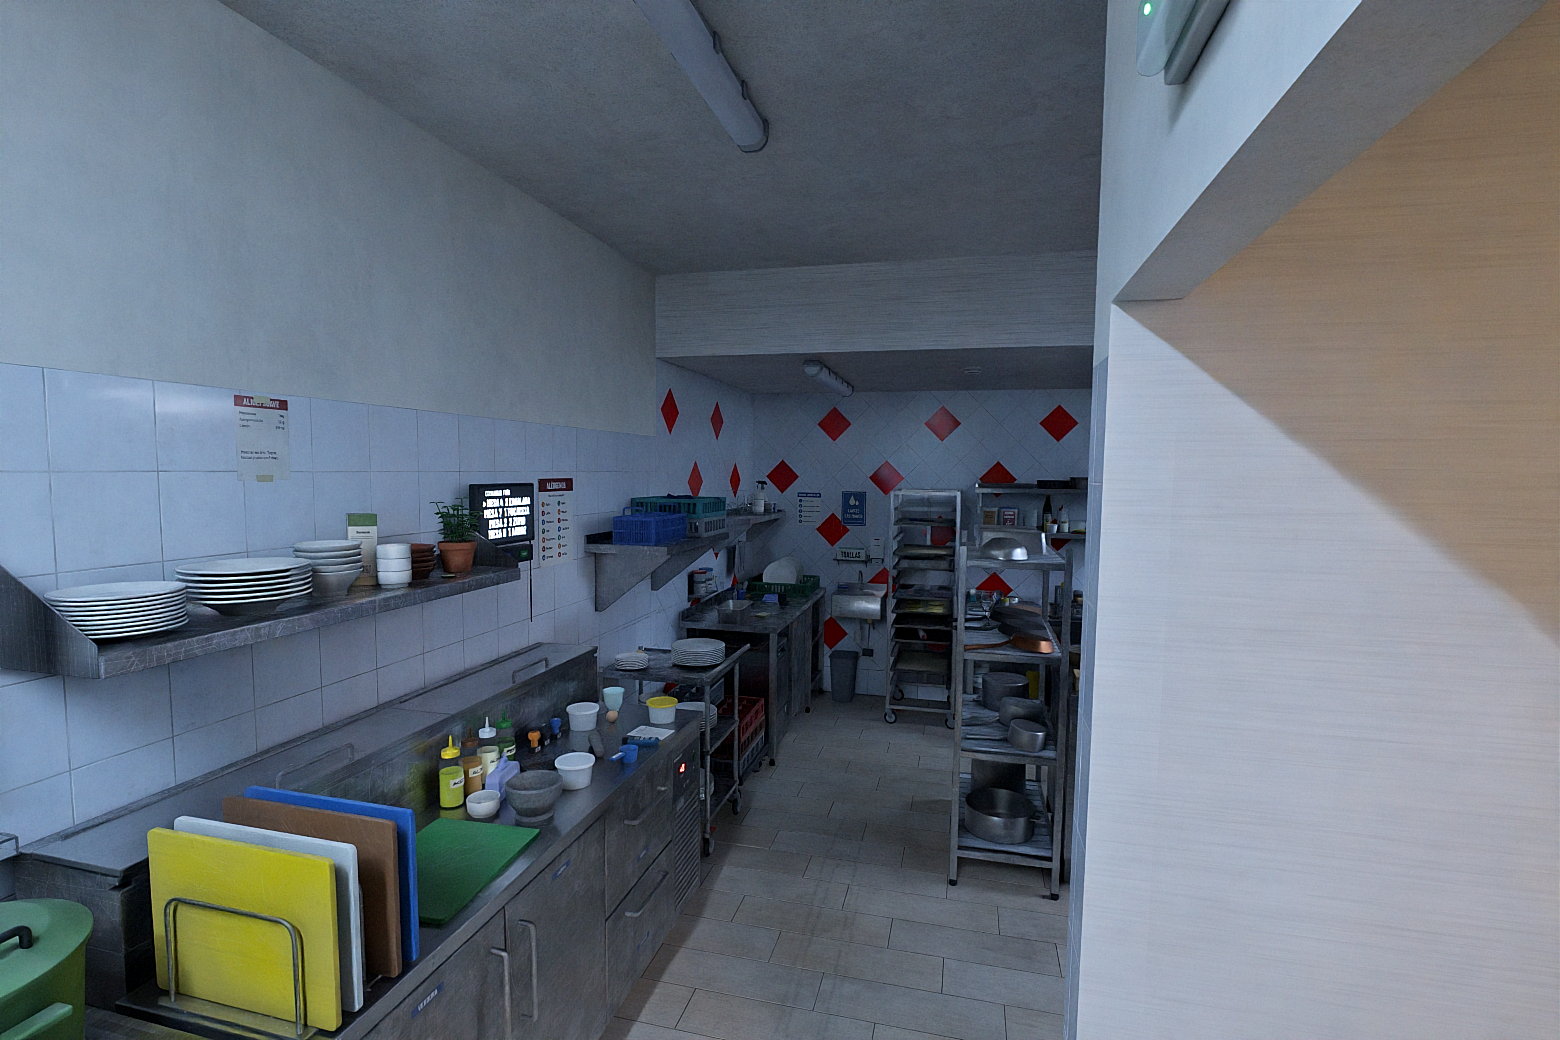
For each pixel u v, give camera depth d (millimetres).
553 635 3237
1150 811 1176
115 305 1537
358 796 1825
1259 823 1137
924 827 3811
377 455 2240
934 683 5934
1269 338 1086
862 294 3882
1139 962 1197
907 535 5900
